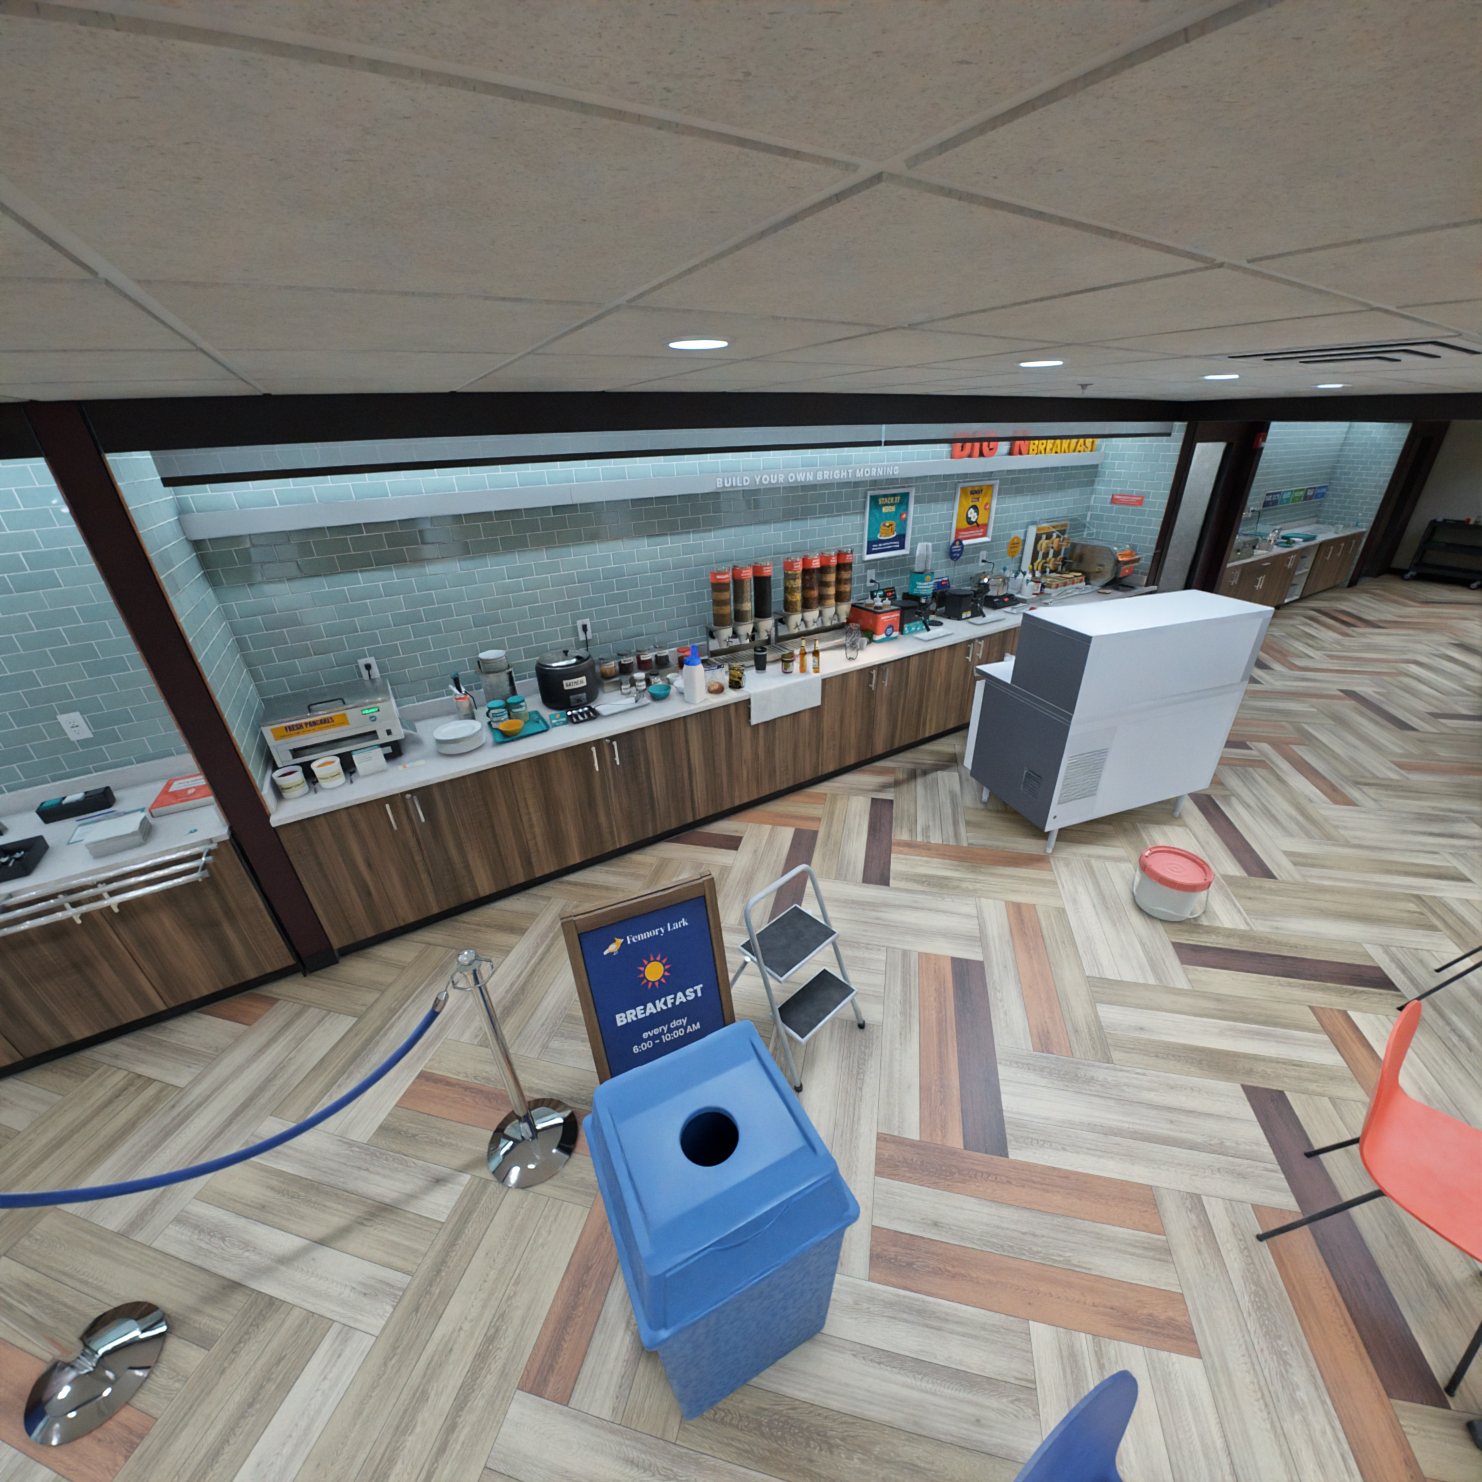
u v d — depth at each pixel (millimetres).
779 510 4073
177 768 2843
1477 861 3326
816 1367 1593
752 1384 1566
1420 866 3310
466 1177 2047
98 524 1923
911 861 3513
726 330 1185
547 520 3326
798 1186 1234
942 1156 2070
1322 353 1593
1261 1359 1558
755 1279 1214
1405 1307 1631
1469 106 361
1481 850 3411
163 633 2118
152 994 2521
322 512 2719
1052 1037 2466
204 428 1985
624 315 1002
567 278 763
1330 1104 2162
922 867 3462
